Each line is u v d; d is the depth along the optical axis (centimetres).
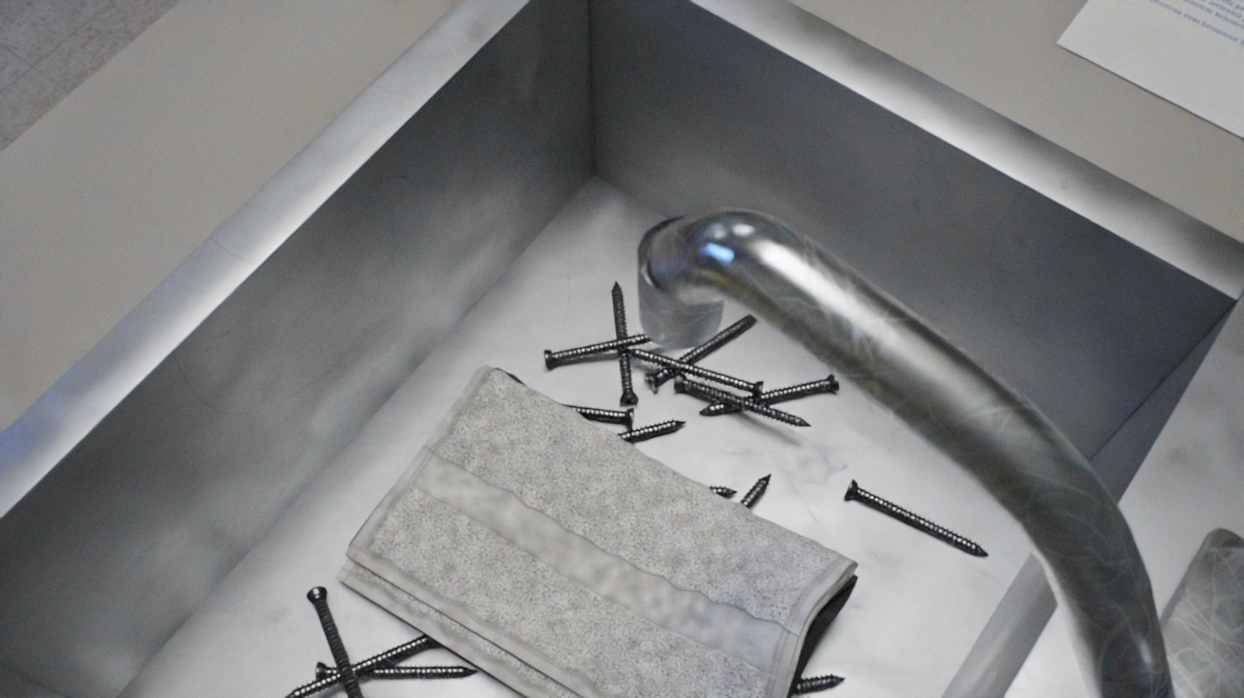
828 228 64.8
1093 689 32.6
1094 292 55.1
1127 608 29.2
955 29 57.1
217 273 51.1
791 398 69.3
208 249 51.6
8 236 52.4
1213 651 42.2
